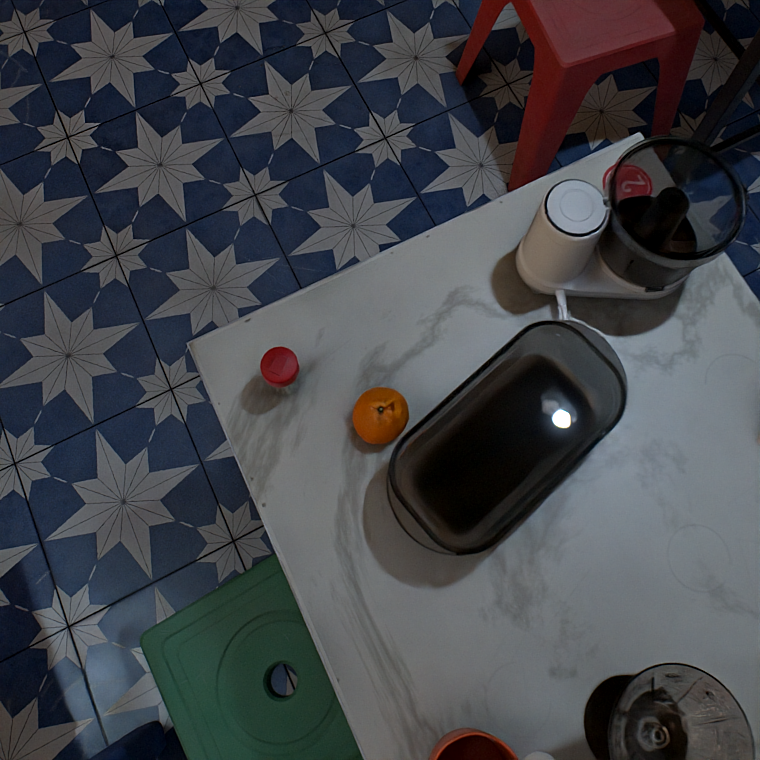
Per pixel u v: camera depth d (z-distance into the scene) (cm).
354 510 96.6
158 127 199.8
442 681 90.0
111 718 152.5
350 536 95.5
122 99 202.6
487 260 108.7
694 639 91.9
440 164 197.1
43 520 165.4
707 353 104.4
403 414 97.0
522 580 94.0
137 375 176.8
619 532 96.1
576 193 94.0
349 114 202.0
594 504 97.2
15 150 196.9
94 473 169.0
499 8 173.5
